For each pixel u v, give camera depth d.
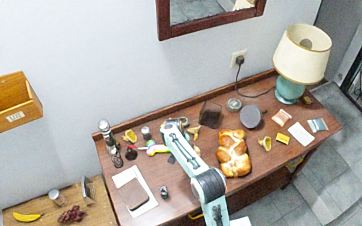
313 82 0.981
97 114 0.990
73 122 0.959
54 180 1.166
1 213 1.128
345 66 1.998
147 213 0.859
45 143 0.965
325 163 1.632
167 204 0.881
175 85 1.076
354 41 1.818
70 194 1.199
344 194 1.468
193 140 1.061
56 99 0.843
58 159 1.071
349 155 1.661
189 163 0.583
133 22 0.775
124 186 0.905
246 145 0.972
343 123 1.856
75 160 1.131
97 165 1.237
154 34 0.844
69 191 1.209
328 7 2.013
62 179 1.190
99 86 0.896
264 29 1.066
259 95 1.225
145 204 0.879
